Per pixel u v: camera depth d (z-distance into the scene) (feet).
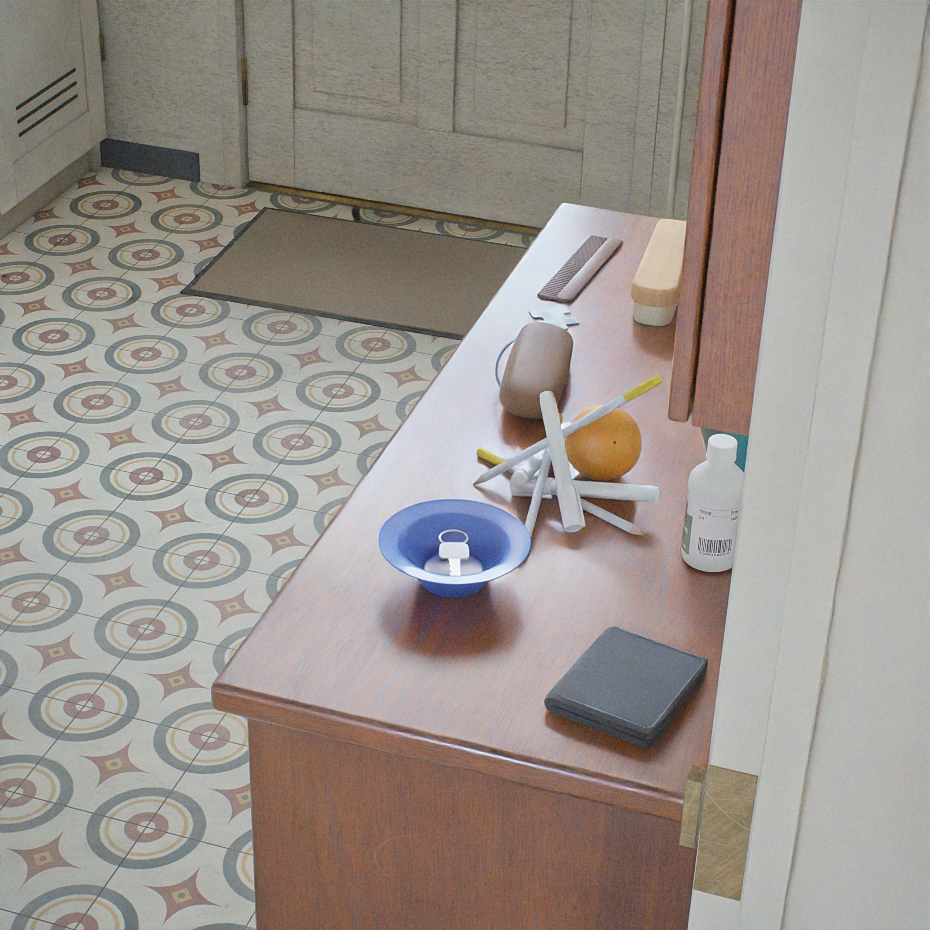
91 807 8.477
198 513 10.530
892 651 3.243
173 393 11.660
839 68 2.773
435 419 6.092
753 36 3.500
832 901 3.561
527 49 13.182
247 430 11.309
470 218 13.955
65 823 8.384
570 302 6.829
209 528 10.406
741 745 3.447
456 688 4.920
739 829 3.543
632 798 4.637
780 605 3.270
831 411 3.013
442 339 12.364
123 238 13.528
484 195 13.831
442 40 13.333
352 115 13.895
